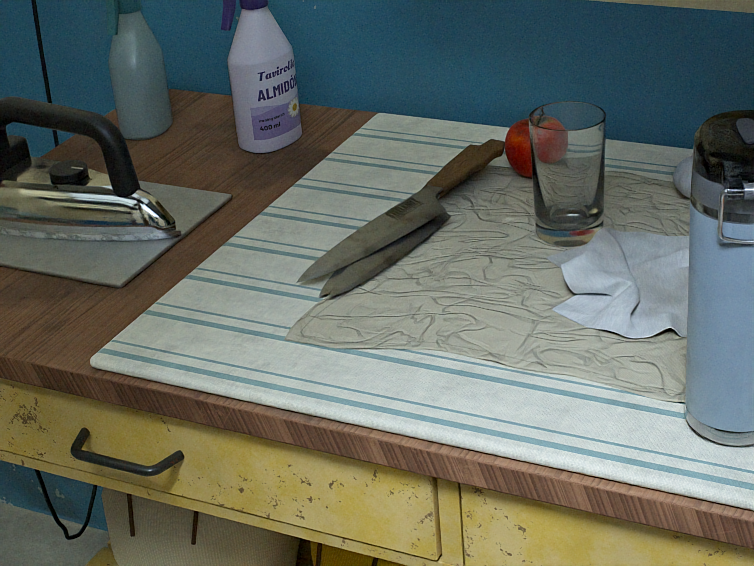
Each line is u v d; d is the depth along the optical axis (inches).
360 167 65.48
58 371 53.40
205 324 54.21
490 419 47.41
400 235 58.03
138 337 53.74
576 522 46.86
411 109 71.71
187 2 74.65
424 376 49.97
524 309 53.30
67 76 80.62
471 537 49.22
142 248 60.69
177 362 51.99
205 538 69.80
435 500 49.44
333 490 51.09
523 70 67.97
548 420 47.11
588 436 46.17
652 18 63.95
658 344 50.55
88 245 61.32
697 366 44.29
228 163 68.25
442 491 49.03
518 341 51.38
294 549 73.68
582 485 45.02
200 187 66.14
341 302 54.79
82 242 61.61
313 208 62.16
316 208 62.13
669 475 44.09
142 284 58.42
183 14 75.12
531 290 54.55
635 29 64.55
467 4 67.65
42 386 54.22
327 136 70.16
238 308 55.08
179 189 65.55
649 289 53.69
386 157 66.22
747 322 42.55
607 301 53.20
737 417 44.20
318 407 48.88
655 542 45.81
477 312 53.41
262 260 58.34
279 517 52.99
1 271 60.36
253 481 52.70
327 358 51.46
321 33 71.94
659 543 45.76
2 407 57.13
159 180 67.16
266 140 68.54
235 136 71.03
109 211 61.08
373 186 63.63
